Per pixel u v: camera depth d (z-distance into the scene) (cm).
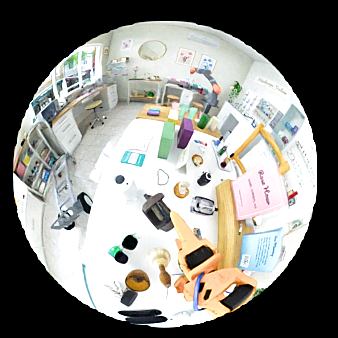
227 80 128.0
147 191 32.7
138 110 198.7
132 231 25.1
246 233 21.1
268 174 14.5
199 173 40.8
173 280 17.0
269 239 9.3
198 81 161.0
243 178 24.3
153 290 14.1
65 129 71.5
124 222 26.0
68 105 65.7
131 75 153.3
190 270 6.5
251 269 8.1
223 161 48.3
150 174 36.1
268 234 10.6
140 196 31.3
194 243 9.0
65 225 43.6
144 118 56.9
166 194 33.5
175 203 32.4
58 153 99.1
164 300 11.0
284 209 38.7
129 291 10.5
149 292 13.2
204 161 45.1
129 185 22.4
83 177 97.3
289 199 37.3
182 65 124.7
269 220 70.5
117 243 21.9
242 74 84.7
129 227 25.6
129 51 74.8
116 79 156.1
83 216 75.2
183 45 62.2
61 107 57.8
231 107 149.5
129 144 41.1
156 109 61.8
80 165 103.7
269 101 57.8
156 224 27.2
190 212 31.6
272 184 12.8
